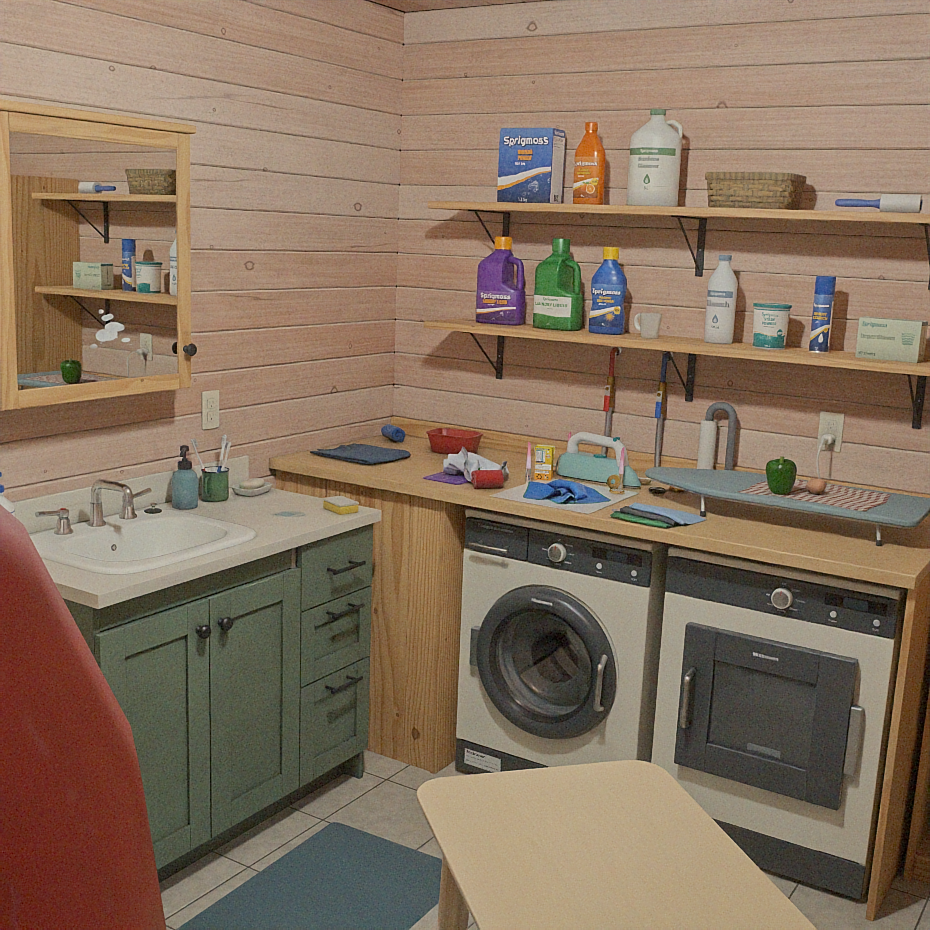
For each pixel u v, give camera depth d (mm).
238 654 2884
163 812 2732
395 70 3916
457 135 3872
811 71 3217
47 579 72
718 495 3037
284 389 3663
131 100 2981
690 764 3038
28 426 2854
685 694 2962
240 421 3510
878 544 2856
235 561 2791
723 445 3525
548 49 3643
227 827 2929
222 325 3385
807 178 3267
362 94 3784
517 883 1608
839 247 3248
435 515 3360
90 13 2833
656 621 3147
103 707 74
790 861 2962
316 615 3124
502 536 3289
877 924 2803
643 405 3650
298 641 3072
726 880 1636
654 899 1582
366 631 3339
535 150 3541
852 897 2918
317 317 3752
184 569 2646
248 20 3296
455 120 3867
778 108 3283
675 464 3601
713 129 3394
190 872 2911
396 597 3486
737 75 3331
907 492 3231
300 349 3702
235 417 3488
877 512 2857
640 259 3581
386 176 3959
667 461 3615
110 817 74
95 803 72
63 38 2778
